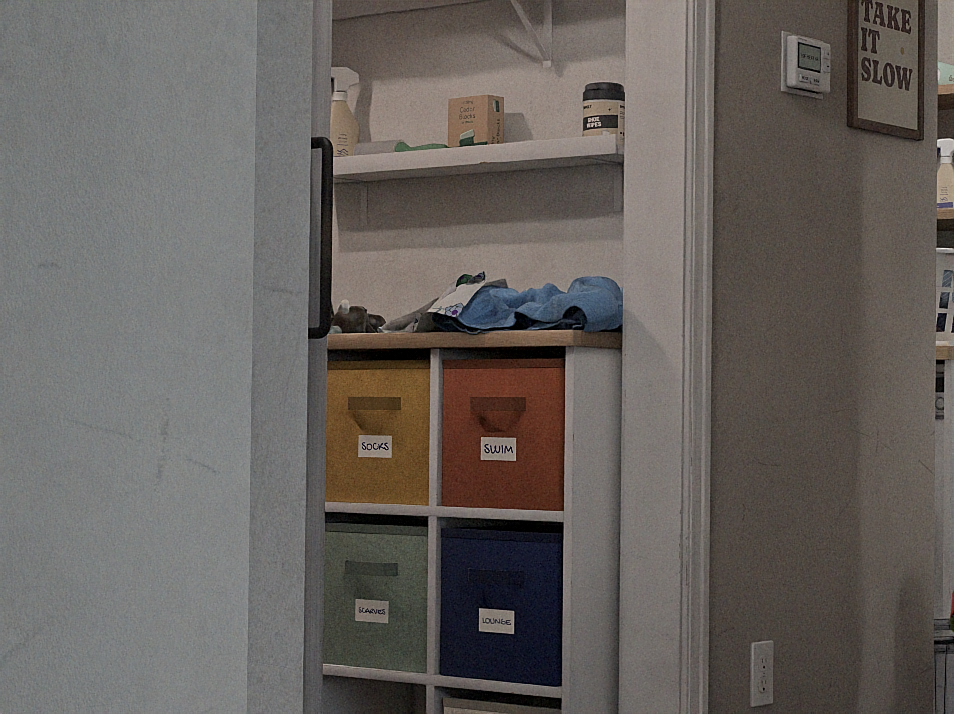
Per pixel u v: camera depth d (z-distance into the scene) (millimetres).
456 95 4863
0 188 1592
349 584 4440
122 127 1676
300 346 1814
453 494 4284
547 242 4706
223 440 1750
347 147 4962
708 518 4154
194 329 1729
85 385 1648
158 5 1704
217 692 1744
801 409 4424
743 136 4279
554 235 4695
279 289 1797
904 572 4717
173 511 1711
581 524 4131
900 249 4715
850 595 4555
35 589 1612
